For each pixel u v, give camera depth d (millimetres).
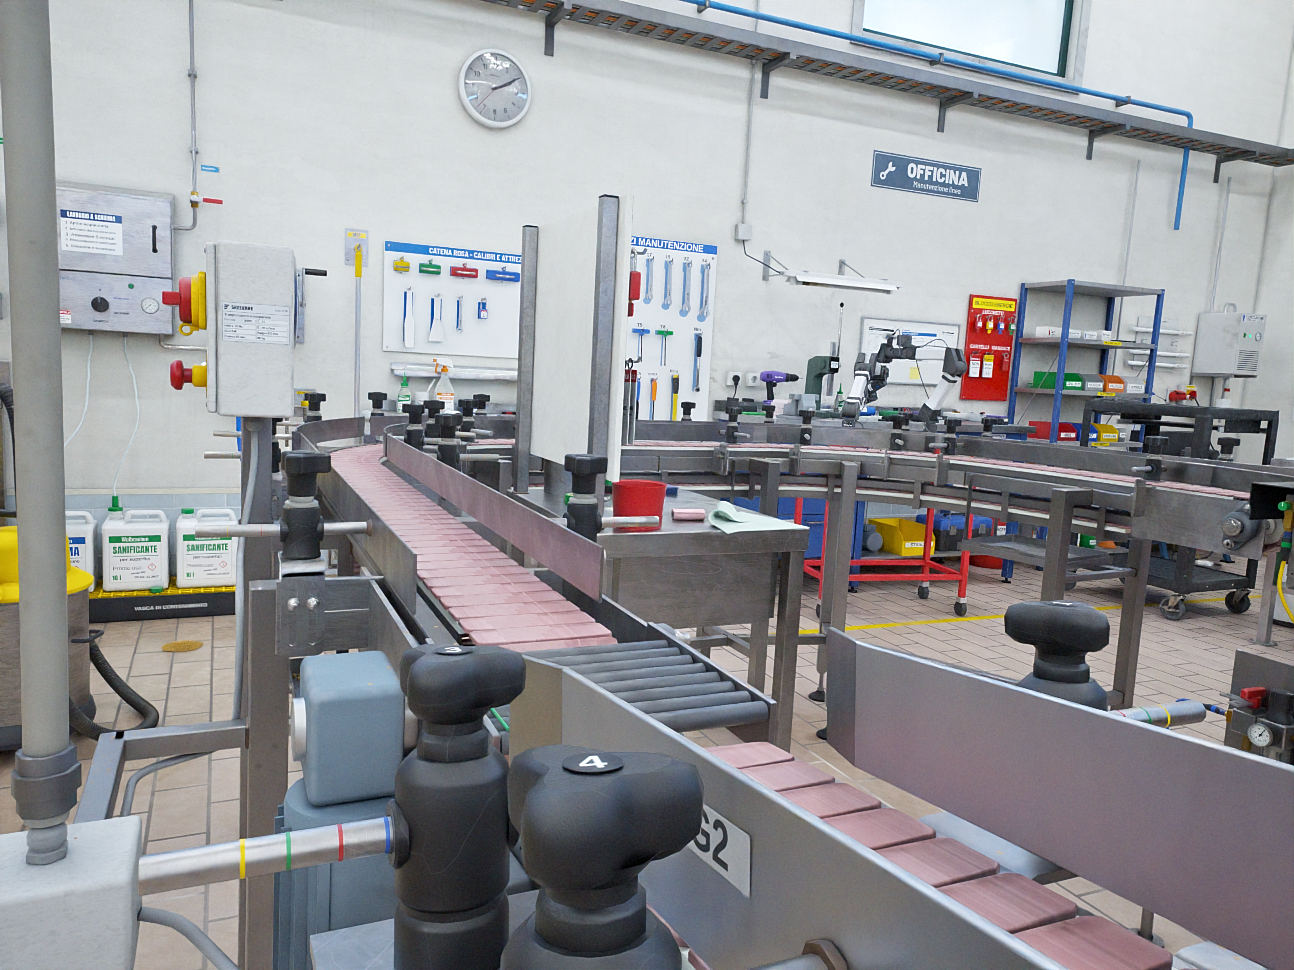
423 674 304
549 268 1733
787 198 5091
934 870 383
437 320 4361
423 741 319
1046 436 5737
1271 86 6533
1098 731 352
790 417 4516
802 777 494
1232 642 4302
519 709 444
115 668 3186
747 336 5104
